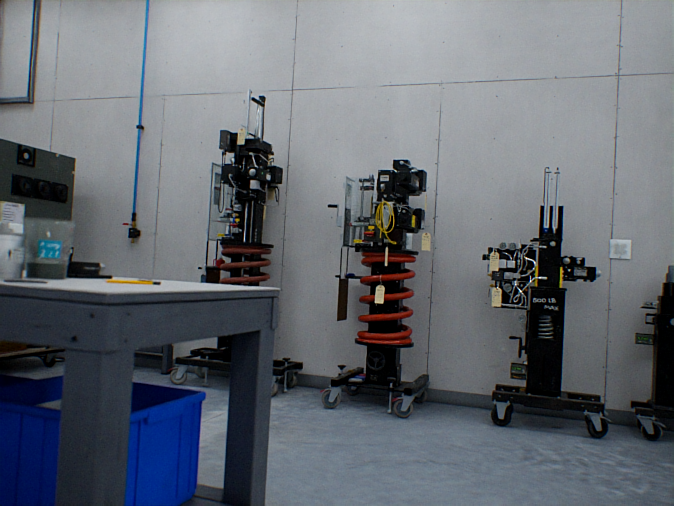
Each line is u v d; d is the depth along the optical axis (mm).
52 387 1803
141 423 1471
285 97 5088
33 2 5992
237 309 1552
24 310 1177
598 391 4233
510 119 4503
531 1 4494
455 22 4665
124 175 5561
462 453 3303
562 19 4420
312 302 4930
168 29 5482
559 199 4371
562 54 4409
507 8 4547
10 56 6054
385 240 4052
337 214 4636
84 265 1693
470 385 4508
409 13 4783
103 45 5701
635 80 4249
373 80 4851
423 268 4657
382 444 3391
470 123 4594
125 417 1174
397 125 4773
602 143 4297
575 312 4303
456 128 4626
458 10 4662
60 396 1832
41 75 5919
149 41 5541
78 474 1117
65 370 1138
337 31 4967
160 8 5520
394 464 3048
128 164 5553
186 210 5339
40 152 4876
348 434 3559
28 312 1174
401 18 4801
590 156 4318
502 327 4455
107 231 5592
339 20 4966
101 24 5719
